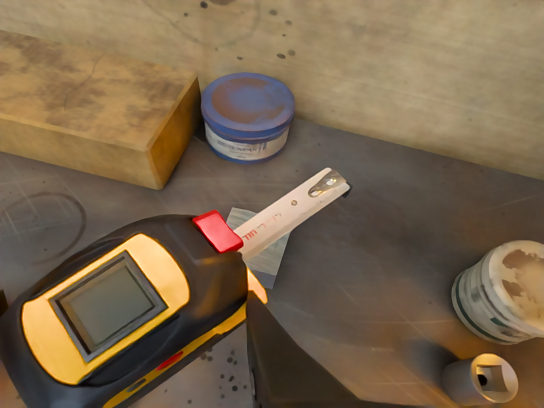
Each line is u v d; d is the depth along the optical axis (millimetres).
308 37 349
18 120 301
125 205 335
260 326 95
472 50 318
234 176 364
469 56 324
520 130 375
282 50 368
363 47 343
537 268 269
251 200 350
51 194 335
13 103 308
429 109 383
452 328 298
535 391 276
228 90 354
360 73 368
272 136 341
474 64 329
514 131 378
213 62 403
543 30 289
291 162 380
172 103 324
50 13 400
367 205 358
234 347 276
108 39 412
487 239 349
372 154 396
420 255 333
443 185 381
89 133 297
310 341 283
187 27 373
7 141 334
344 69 369
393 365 278
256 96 353
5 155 354
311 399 66
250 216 300
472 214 363
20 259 298
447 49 324
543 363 288
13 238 308
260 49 374
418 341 290
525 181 394
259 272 277
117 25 392
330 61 365
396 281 317
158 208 336
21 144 333
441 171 391
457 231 351
